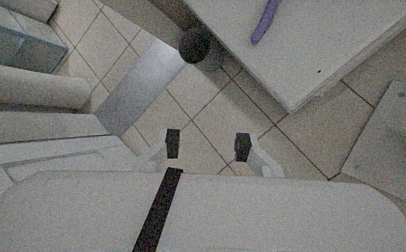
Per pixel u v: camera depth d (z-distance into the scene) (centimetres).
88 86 165.3
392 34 47.1
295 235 10.5
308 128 110.5
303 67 31.5
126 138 154.1
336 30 30.1
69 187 11.4
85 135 140.8
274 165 14.4
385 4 28.4
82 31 168.6
